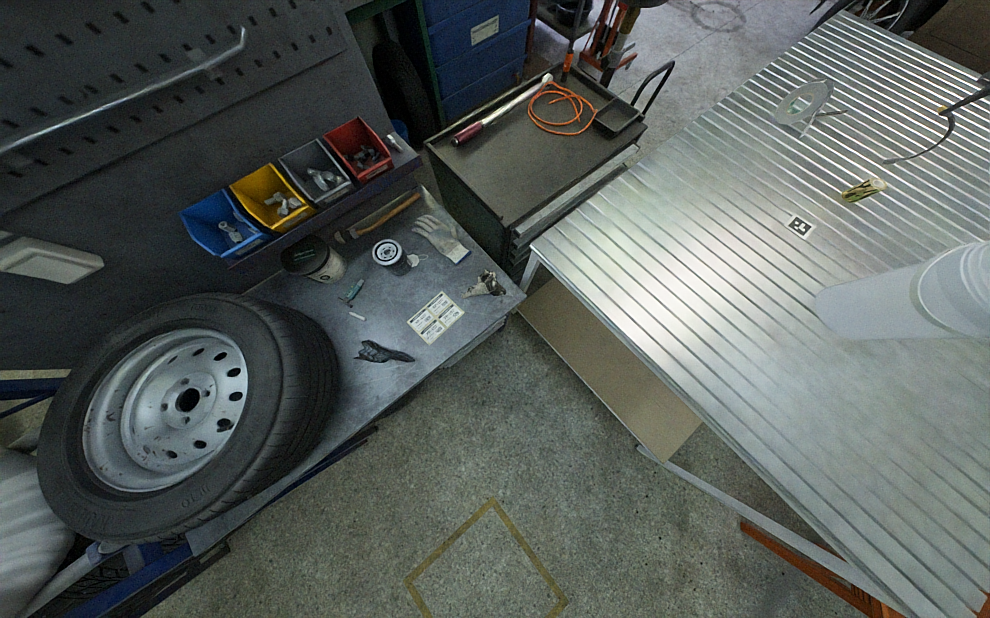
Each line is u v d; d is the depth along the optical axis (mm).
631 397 1125
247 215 462
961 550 432
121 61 298
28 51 261
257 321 480
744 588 1104
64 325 475
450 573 1129
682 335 545
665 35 2202
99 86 301
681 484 1220
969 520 444
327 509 1204
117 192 385
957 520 445
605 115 736
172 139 379
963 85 757
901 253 597
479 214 729
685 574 1120
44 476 404
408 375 612
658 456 1056
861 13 1691
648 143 1847
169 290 547
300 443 487
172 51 314
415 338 638
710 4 2325
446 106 1662
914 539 437
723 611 1082
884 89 756
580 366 1166
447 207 959
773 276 583
